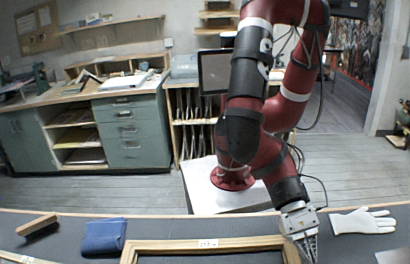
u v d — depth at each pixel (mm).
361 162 2563
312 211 537
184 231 710
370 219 703
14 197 2131
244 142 495
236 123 499
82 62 2395
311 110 3753
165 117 2288
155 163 2326
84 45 2325
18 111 1937
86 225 693
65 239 666
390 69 2523
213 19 2272
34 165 2298
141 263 614
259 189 1051
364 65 4471
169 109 2132
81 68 2468
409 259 572
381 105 2791
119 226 692
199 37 2372
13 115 1954
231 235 696
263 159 531
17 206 2020
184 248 636
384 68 2538
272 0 544
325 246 647
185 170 1175
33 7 1973
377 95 2759
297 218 528
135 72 2434
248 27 528
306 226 519
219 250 643
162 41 2376
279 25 2312
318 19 564
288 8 554
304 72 703
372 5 3769
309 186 2257
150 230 712
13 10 1948
